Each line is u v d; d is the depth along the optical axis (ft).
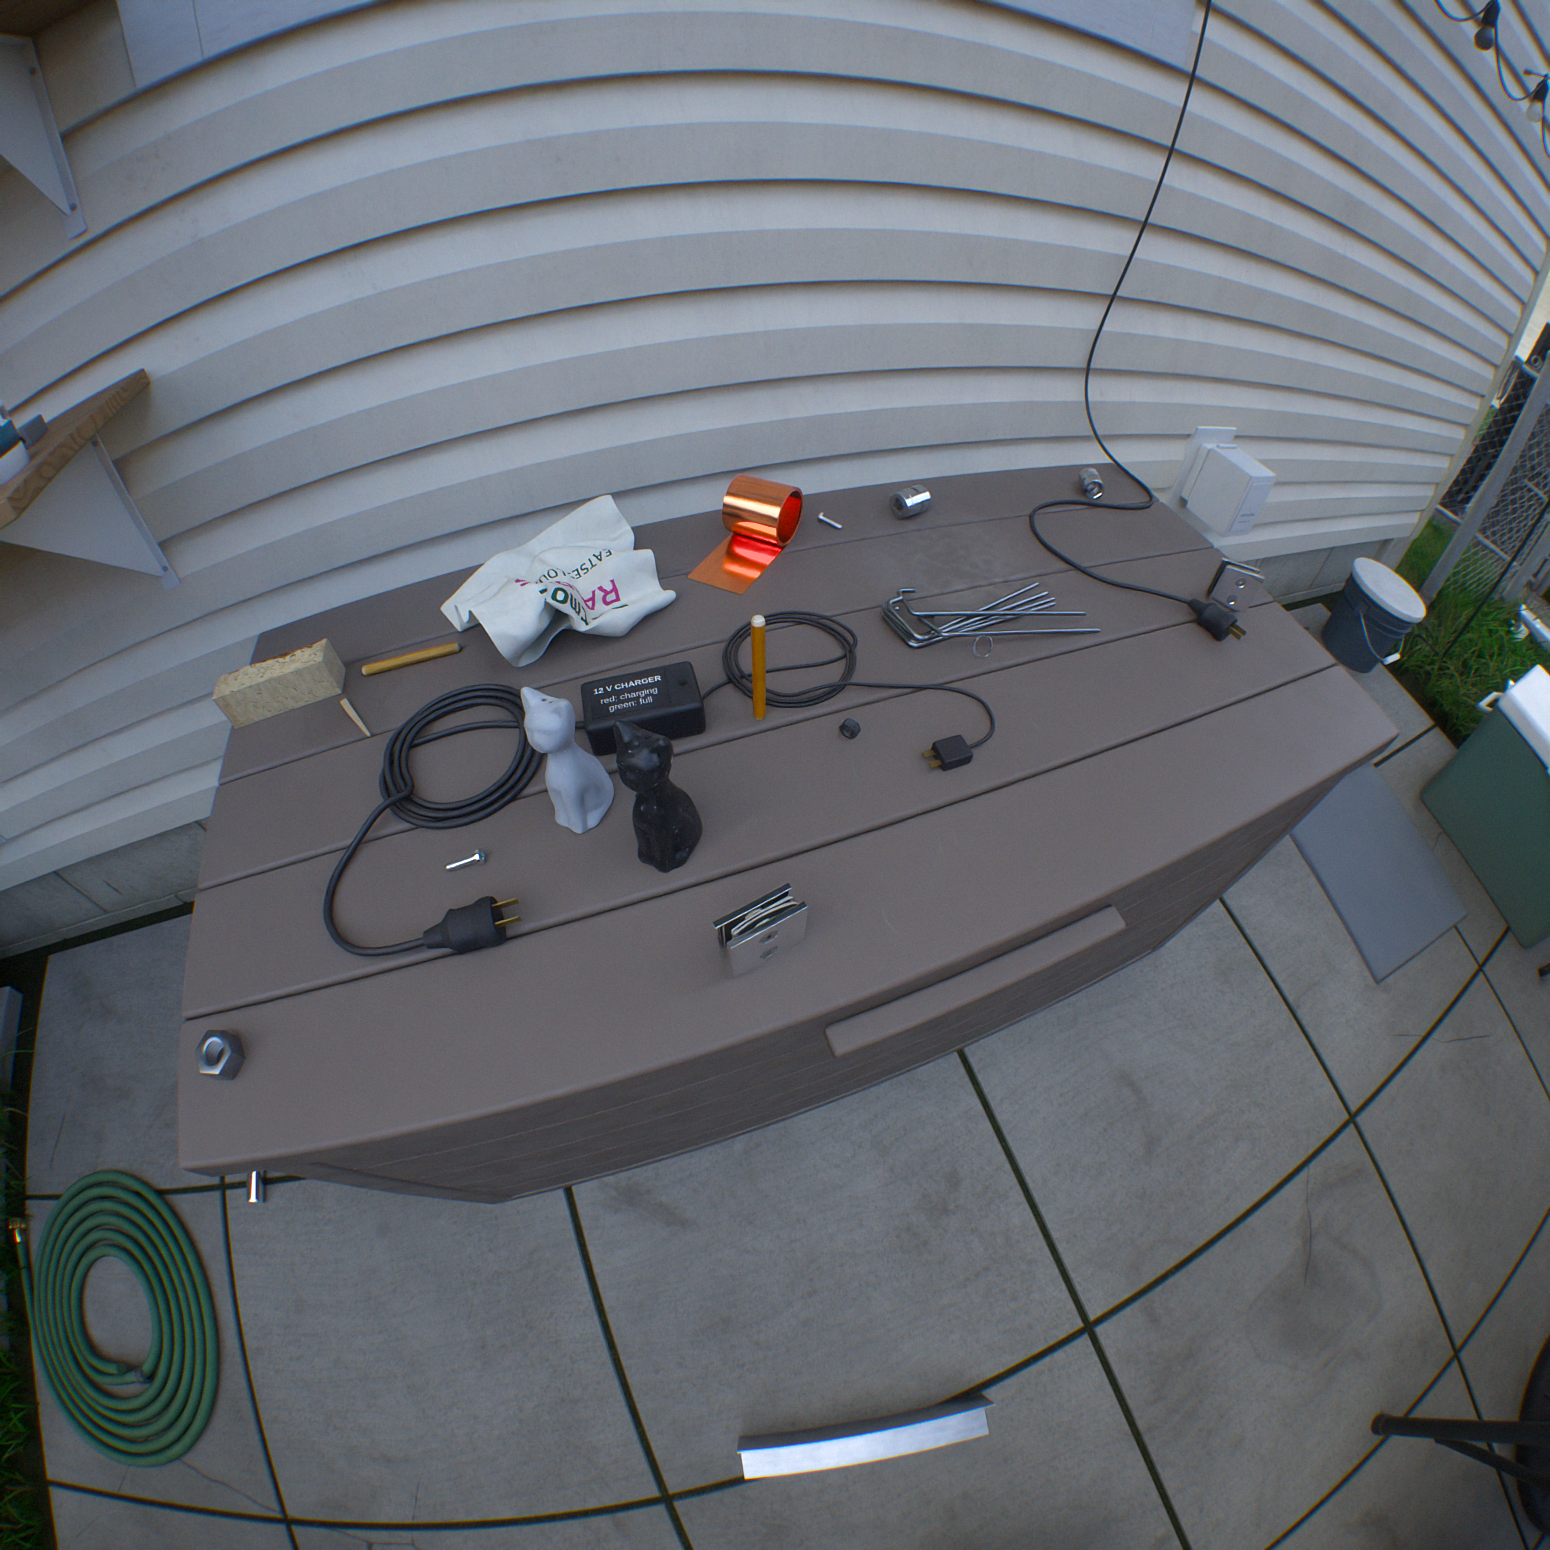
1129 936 2.378
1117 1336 2.058
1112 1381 1.933
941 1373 2.032
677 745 1.616
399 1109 1.053
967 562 2.130
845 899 1.367
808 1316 2.205
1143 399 2.878
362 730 1.636
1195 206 2.037
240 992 1.157
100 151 0.740
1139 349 2.620
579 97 1.327
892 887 1.385
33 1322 1.353
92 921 2.948
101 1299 1.652
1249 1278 2.125
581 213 1.620
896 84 1.527
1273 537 4.254
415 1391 1.842
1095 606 2.013
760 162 1.634
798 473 2.688
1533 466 6.002
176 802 2.590
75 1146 2.138
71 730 2.014
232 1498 1.223
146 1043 2.629
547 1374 1.984
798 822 1.484
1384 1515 1.073
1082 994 3.096
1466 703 4.102
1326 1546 1.078
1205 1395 1.804
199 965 1.182
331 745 1.606
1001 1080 2.841
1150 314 2.501
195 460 1.625
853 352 2.292
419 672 1.776
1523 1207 1.911
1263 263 2.362
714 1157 2.629
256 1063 1.066
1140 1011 3.023
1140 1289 2.185
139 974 2.878
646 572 1.952
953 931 1.322
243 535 1.915
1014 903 1.361
